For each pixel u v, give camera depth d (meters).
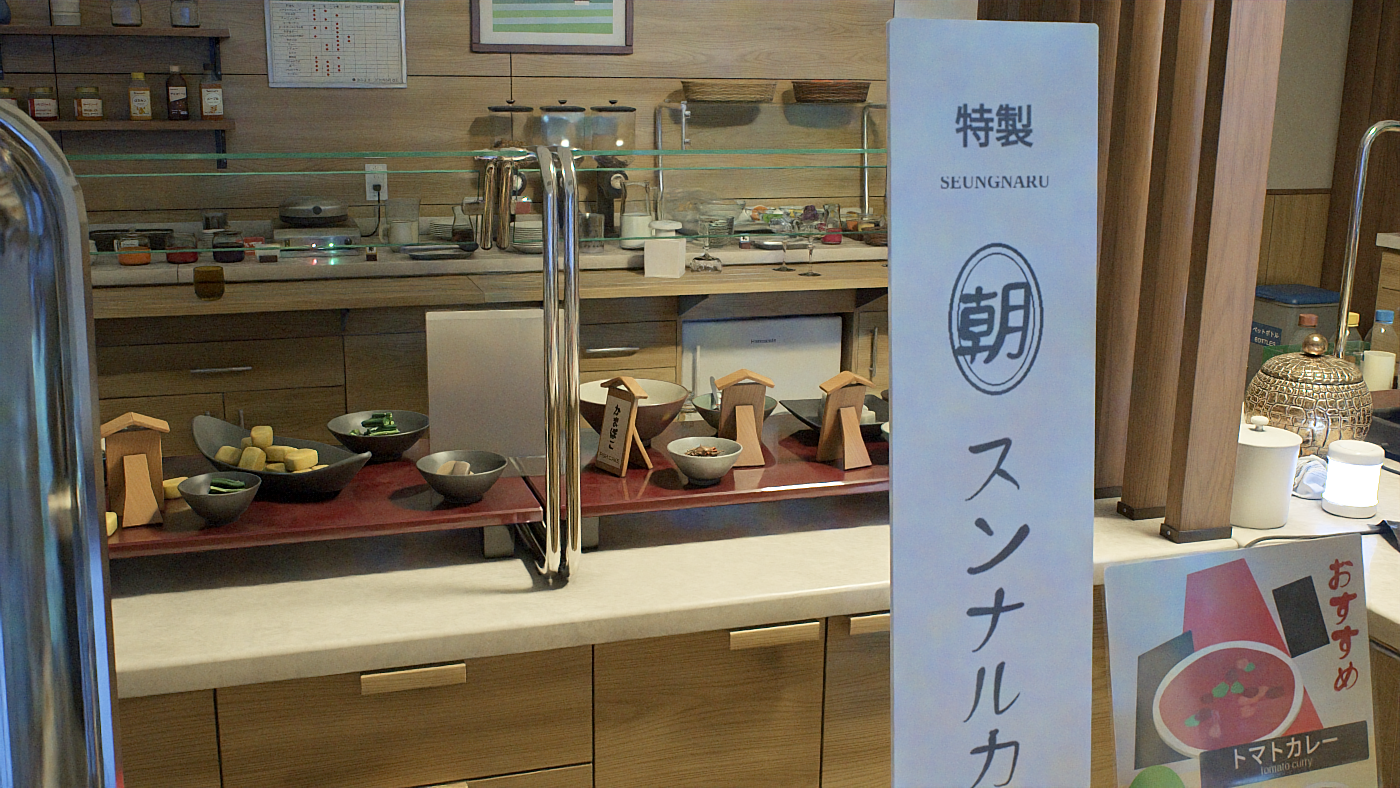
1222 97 1.788
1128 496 2.035
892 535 0.789
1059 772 0.836
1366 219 5.705
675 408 2.060
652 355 4.440
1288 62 5.669
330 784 1.630
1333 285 5.903
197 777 1.578
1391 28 5.517
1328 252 5.919
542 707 1.692
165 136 4.423
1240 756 0.906
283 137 4.534
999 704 0.819
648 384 2.180
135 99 4.262
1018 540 0.811
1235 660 0.906
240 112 4.476
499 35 4.660
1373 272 5.686
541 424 2.014
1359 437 2.248
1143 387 1.985
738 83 4.670
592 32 4.754
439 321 1.908
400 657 1.594
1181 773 0.890
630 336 4.403
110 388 3.954
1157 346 1.970
